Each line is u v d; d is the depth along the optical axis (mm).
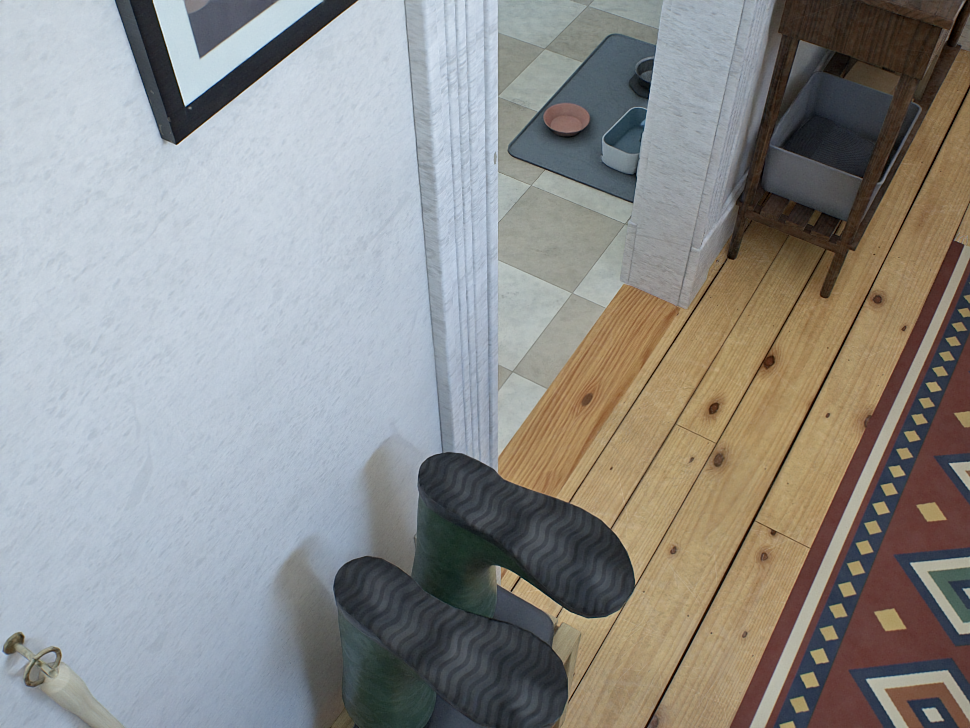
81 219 601
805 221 2342
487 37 920
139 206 641
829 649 1881
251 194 741
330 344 954
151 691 936
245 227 753
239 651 1072
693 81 1939
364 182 878
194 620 951
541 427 2216
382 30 799
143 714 941
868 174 2122
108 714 817
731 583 1976
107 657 841
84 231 608
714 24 1821
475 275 1153
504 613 1394
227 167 703
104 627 817
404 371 1139
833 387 2278
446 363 1193
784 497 2098
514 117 2917
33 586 712
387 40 811
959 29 2737
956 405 2235
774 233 2597
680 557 2014
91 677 832
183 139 627
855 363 2321
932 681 1836
